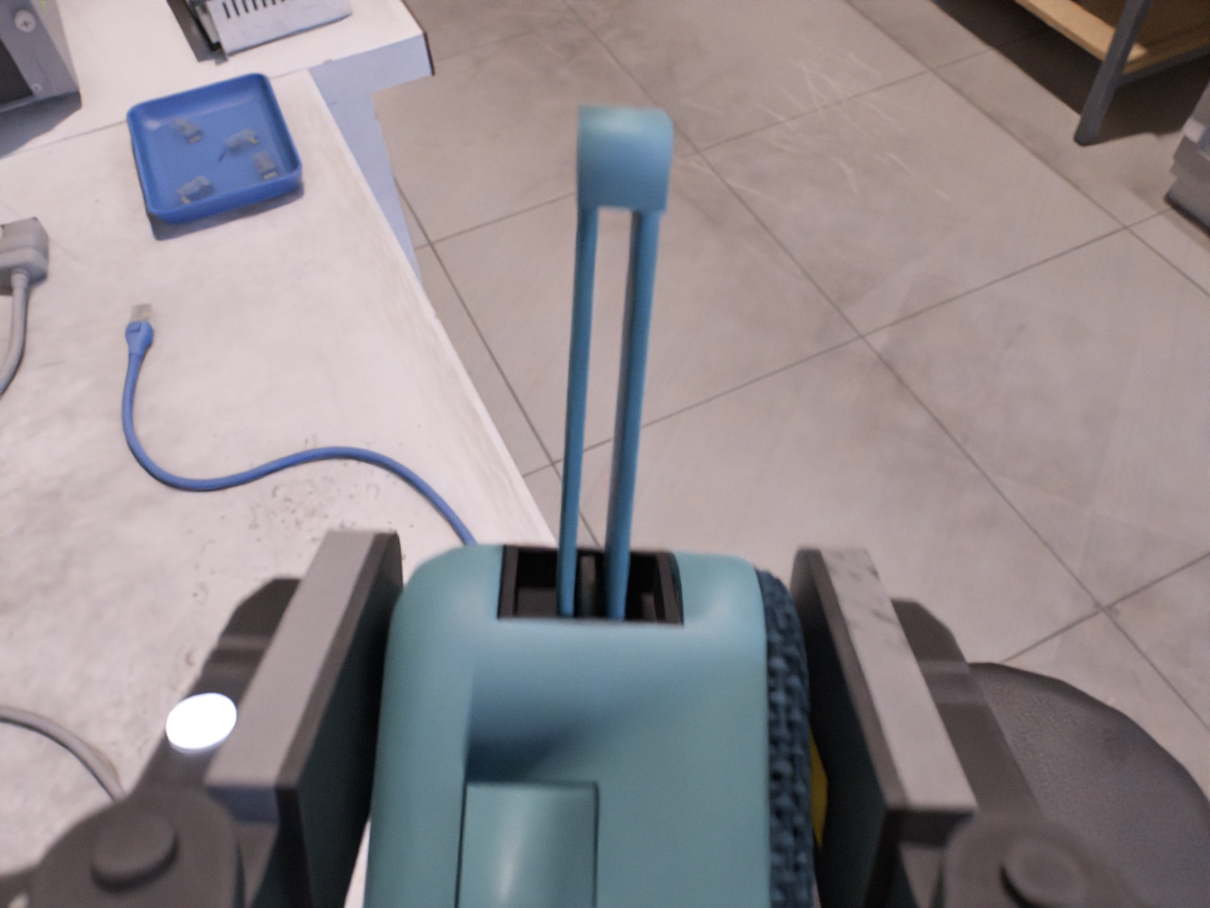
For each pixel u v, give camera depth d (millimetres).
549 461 1591
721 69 2221
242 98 699
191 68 734
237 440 520
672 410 1640
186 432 525
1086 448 1557
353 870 88
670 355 1714
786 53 2248
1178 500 1493
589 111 75
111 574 474
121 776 415
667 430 1615
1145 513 1482
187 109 690
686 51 2271
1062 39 2232
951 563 1445
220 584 468
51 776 416
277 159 657
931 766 73
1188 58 1945
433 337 558
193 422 529
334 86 749
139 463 514
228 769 70
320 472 505
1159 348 1675
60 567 478
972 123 2064
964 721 84
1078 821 634
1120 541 1455
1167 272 1781
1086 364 1660
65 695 438
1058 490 1513
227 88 694
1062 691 690
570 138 2094
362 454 505
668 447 1595
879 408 1623
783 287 1801
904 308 1755
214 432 524
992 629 1380
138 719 429
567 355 1724
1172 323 1707
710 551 1475
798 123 2090
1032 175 1956
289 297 583
